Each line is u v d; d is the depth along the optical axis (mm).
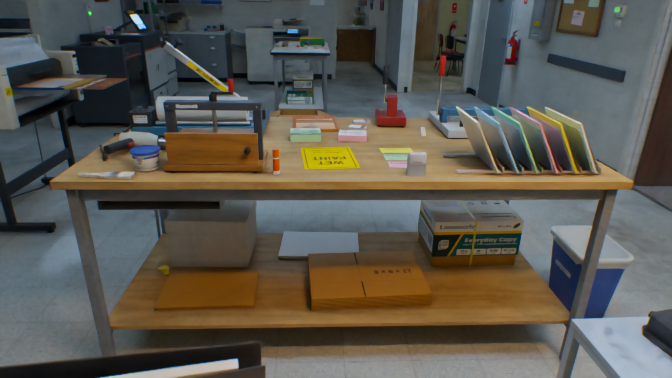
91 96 5493
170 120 1699
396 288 2121
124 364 423
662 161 4089
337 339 2214
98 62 5350
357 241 2620
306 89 6806
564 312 2082
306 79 6746
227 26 8978
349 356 2110
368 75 9998
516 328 2312
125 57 5373
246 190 1699
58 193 3777
